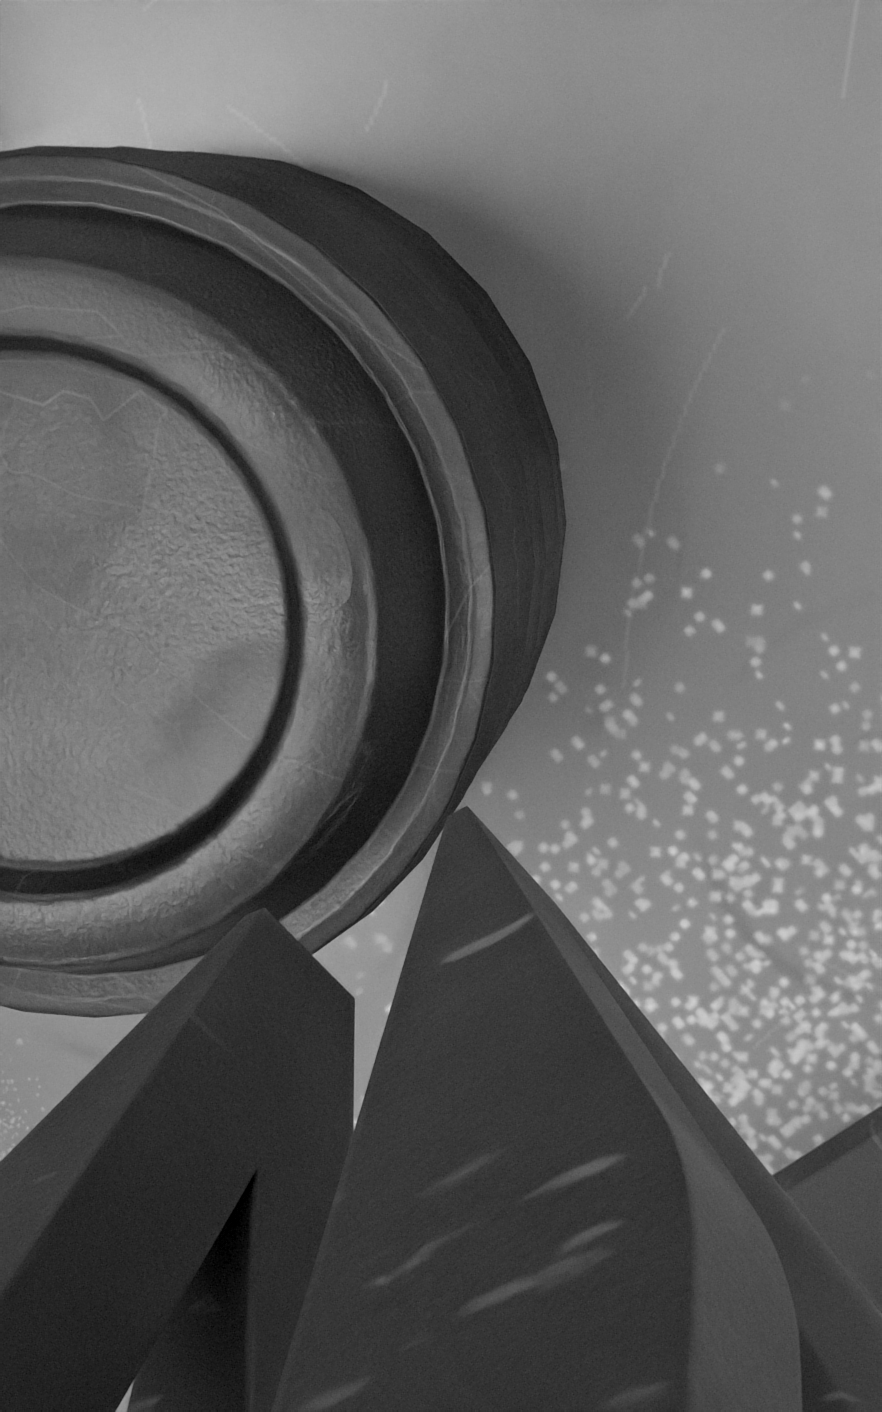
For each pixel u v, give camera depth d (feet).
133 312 0.803
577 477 1.067
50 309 0.807
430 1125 0.356
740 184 1.032
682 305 1.046
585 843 1.100
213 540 0.832
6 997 0.907
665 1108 0.327
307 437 0.804
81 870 0.860
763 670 1.073
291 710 0.825
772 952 1.099
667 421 1.057
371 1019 1.132
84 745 0.853
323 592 0.813
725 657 1.074
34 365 0.828
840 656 1.067
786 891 1.092
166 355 0.805
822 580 1.062
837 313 1.037
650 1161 0.304
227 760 0.848
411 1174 0.344
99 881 0.852
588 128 1.036
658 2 1.021
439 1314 0.302
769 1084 1.112
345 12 1.039
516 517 0.920
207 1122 0.460
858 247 1.031
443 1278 0.310
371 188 1.053
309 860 0.848
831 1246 1.087
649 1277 0.279
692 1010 1.110
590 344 1.054
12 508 0.839
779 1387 0.280
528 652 0.981
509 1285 0.297
